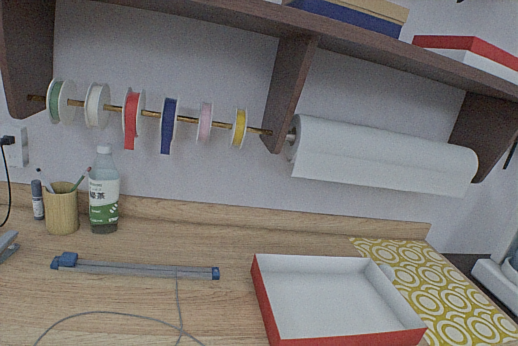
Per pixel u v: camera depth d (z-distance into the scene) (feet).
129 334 1.496
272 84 2.250
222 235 2.550
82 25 1.928
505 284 2.613
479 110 2.534
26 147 2.140
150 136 2.323
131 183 2.441
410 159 2.222
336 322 1.881
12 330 1.314
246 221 2.734
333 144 2.051
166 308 1.716
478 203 3.310
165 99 1.888
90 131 2.218
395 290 2.075
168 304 1.748
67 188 2.174
